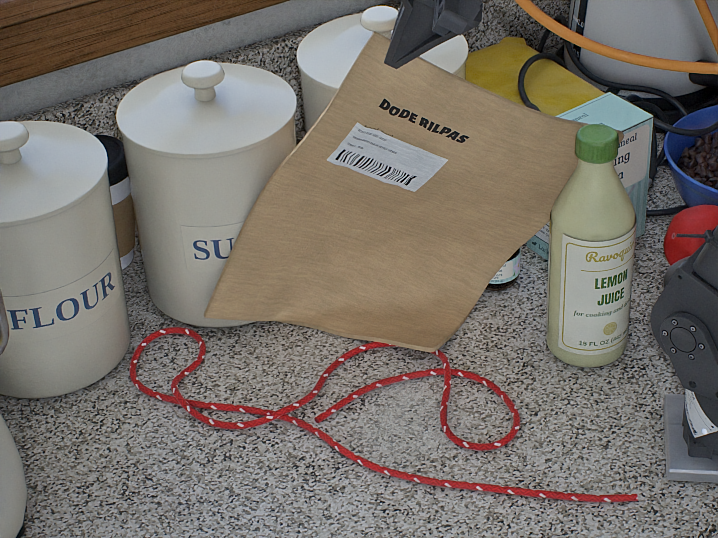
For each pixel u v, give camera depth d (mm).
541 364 1205
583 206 1122
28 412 1185
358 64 1079
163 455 1140
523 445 1133
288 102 1206
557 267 1159
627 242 1138
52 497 1110
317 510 1088
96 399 1194
